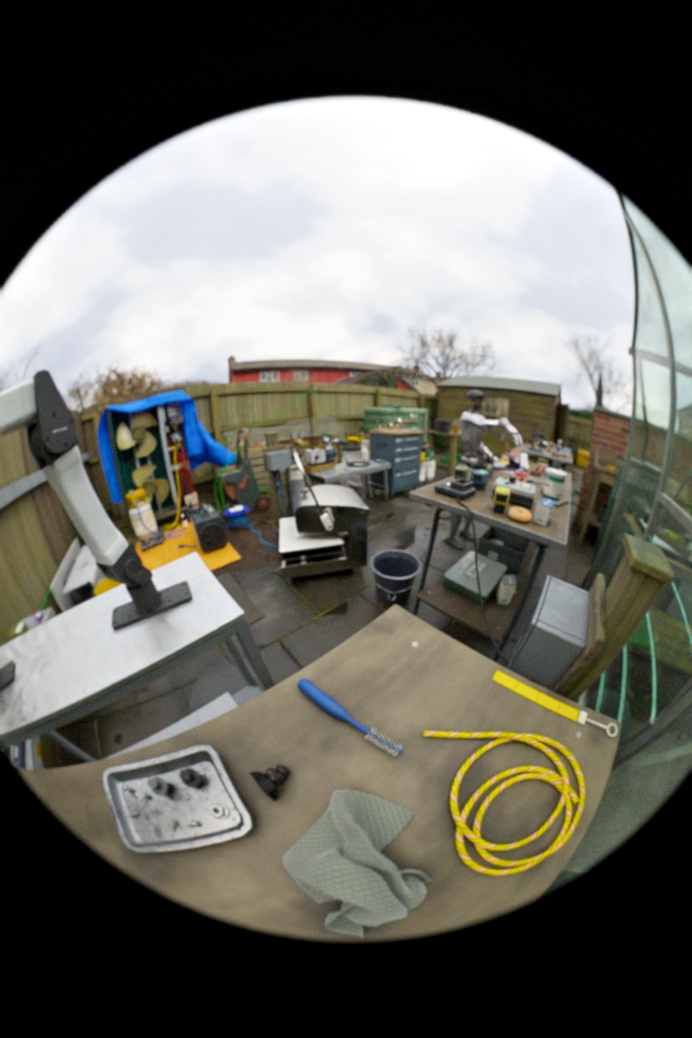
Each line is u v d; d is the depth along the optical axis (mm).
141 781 111
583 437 6425
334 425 5387
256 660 460
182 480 2588
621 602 229
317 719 262
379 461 2865
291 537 1669
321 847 97
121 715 603
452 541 2106
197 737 207
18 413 82
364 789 173
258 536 2332
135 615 349
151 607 367
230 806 130
